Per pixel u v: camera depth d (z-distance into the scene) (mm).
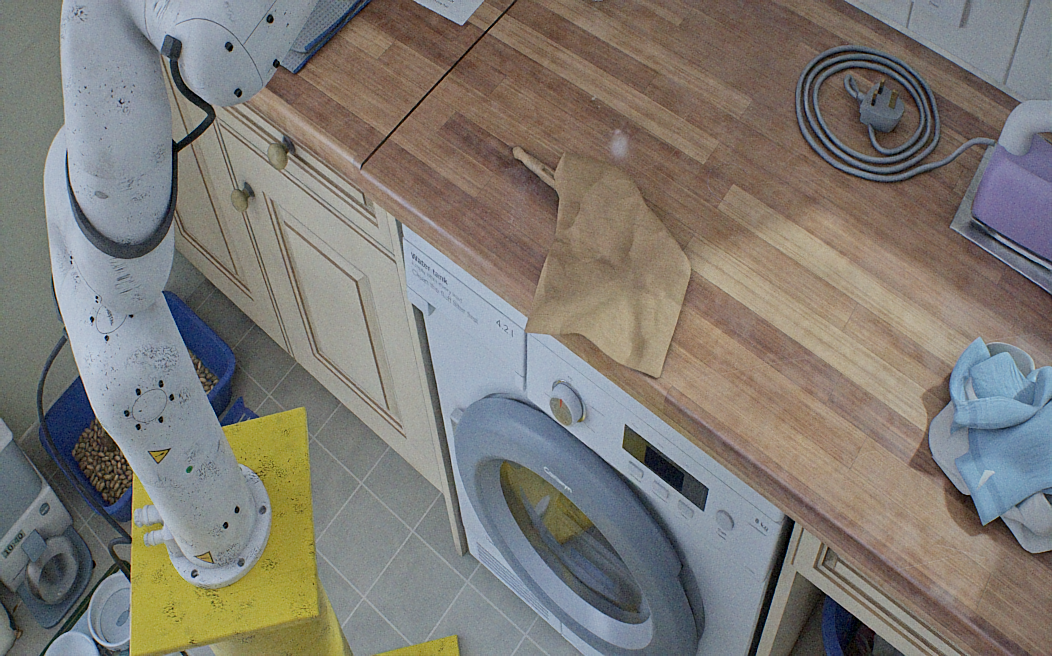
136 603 1041
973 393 995
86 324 833
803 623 1657
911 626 1026
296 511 1086
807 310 1097
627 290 1123
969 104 1241
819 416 1030
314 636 1204
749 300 1109
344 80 1334
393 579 1972
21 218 1864
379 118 1292
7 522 1906
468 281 1272
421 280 1351
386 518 2040
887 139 1218
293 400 2197
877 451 1004
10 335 1948
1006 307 1080
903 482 985
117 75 690
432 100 1301
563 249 1161
